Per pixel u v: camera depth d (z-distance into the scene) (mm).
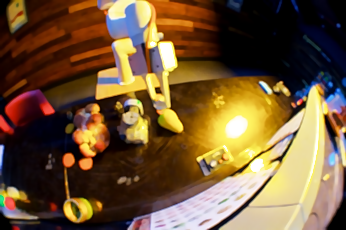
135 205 253
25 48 578
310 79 1834
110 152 341
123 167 320
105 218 205
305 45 1568
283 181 73
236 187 188
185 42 1909
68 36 980
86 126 314
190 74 1959
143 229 137
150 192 285
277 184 78
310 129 109
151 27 223
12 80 646
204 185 312
